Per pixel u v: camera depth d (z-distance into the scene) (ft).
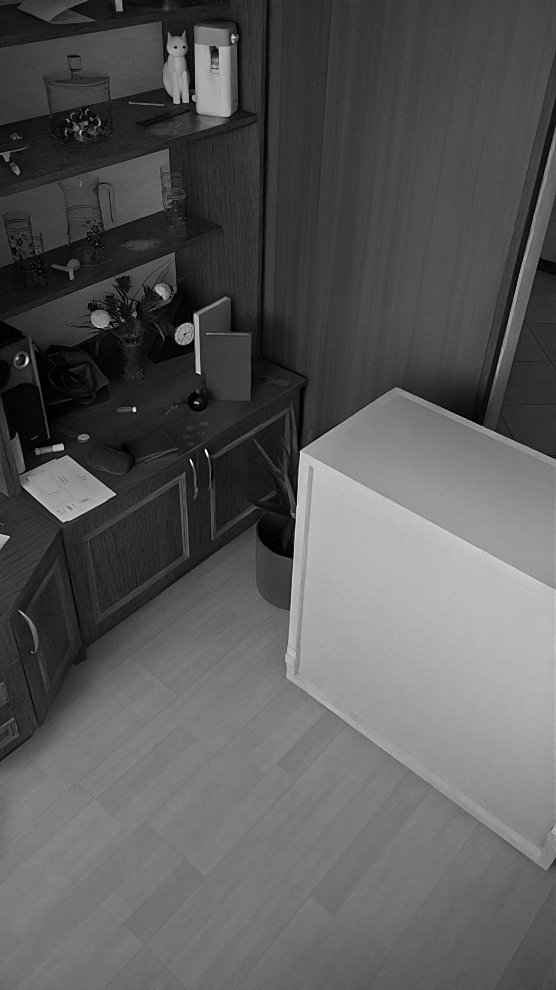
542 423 10.311
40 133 5.992
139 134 6.071
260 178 6.903
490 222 5.866
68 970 5.312
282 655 7.318
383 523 5.391
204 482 7.305
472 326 6.377
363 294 6.935
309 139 6.549
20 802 6.171
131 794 6.245
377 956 5.434
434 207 6.102
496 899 5.745
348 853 5.952
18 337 6.269
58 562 6.123
